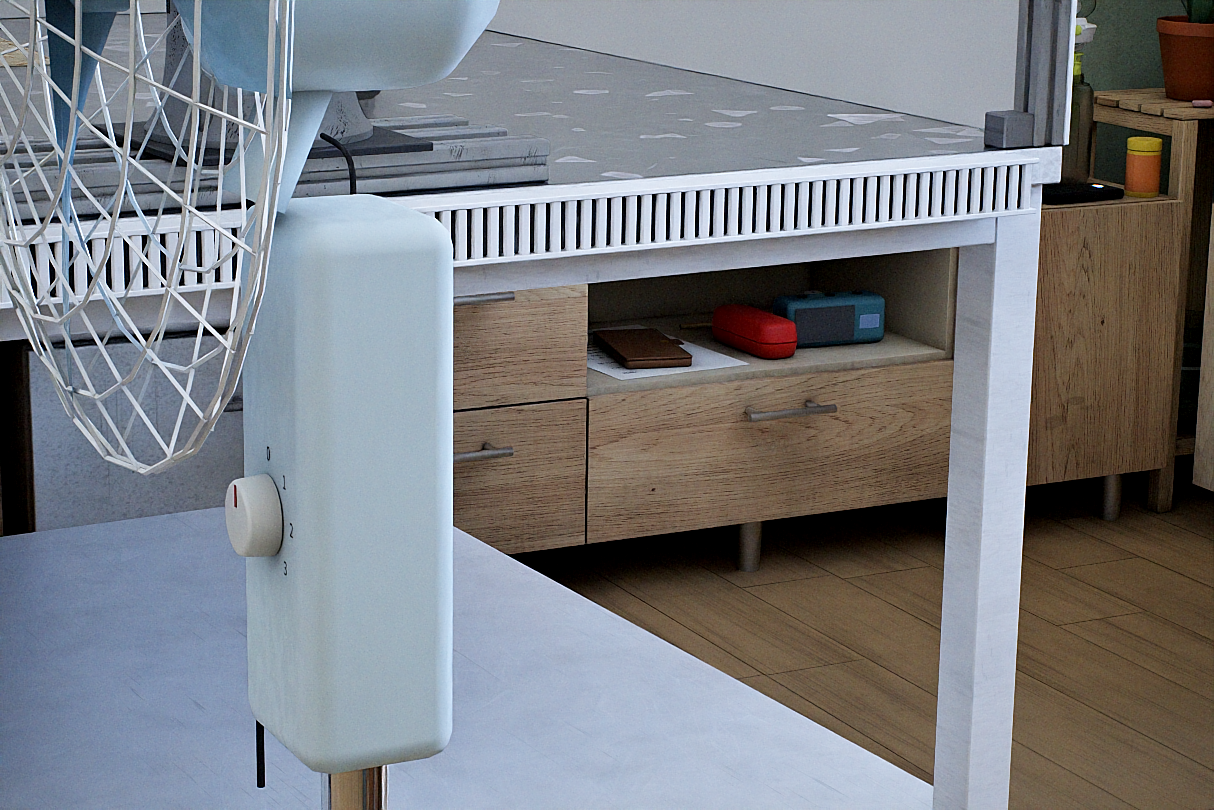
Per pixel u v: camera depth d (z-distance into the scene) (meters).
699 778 2.371
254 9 0.840
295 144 1.000
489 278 1.900
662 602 3.624
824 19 2.396
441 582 1.040
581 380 3.509
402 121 1.986
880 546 3.898
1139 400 3.950
